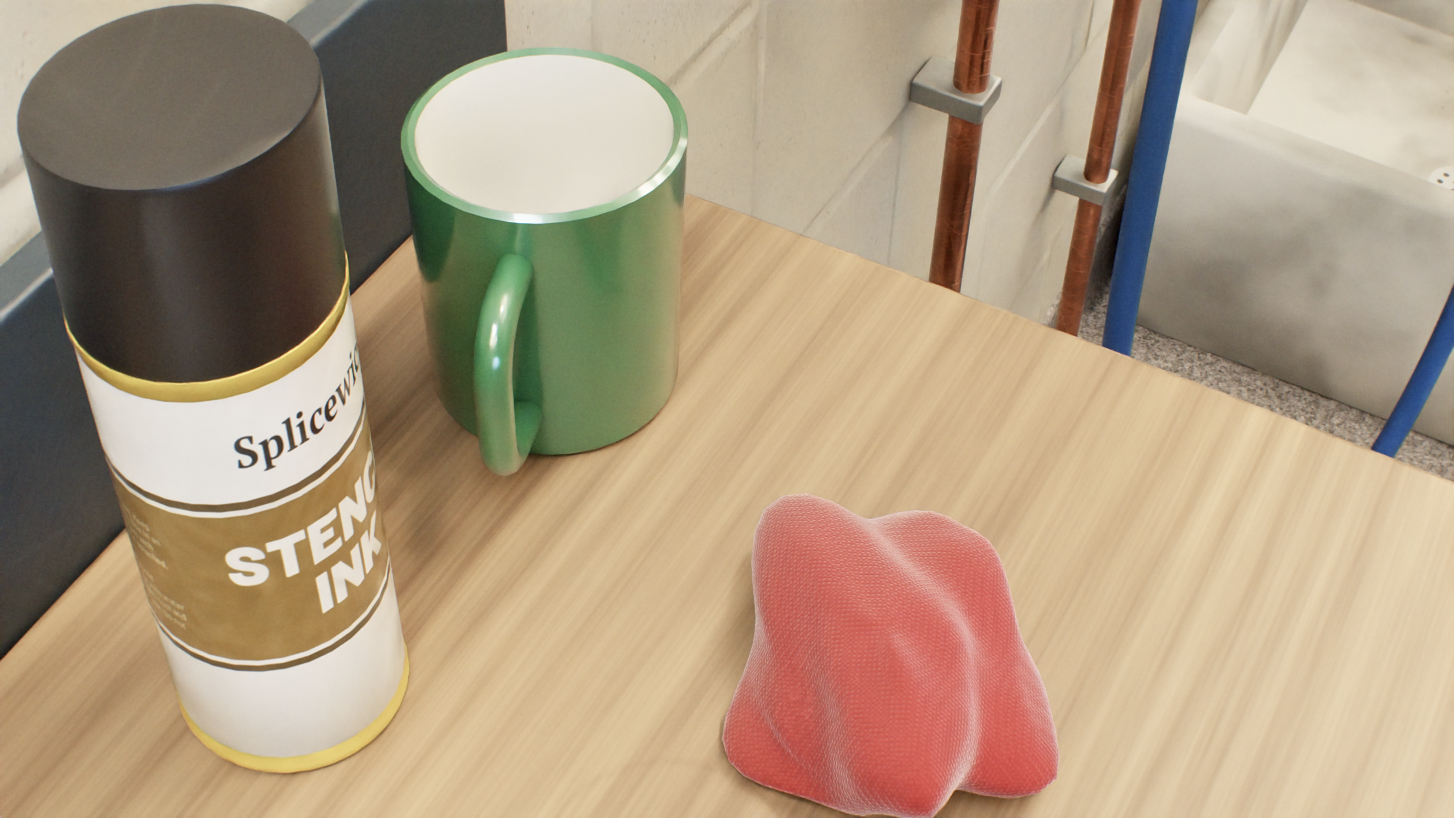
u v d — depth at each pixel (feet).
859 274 2.157
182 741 1.693
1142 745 1.725
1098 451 1.979
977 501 1.927
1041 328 2.105
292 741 1.642
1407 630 1.823
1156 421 2.012
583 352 1.848
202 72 1.296
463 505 1.903
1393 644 1.810
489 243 1.748
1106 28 5.393
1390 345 5.996
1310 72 7.281
